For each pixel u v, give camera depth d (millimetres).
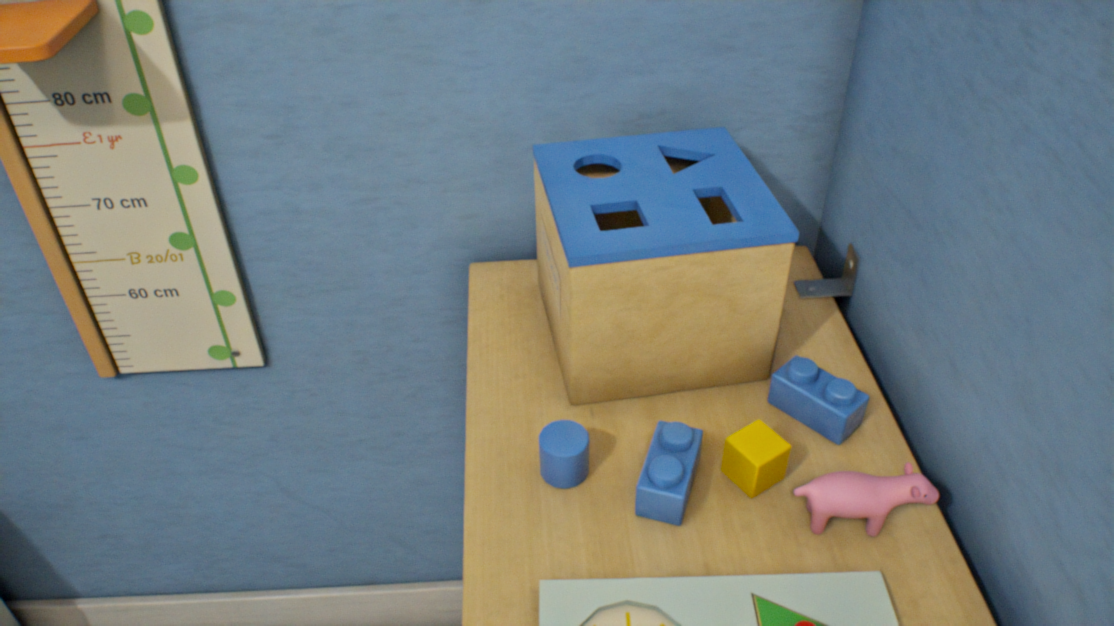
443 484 1028
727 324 631
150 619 1148
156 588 1128
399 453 990
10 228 775
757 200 621
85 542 1061
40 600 1129
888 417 640
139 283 808
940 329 596
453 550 1109
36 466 972
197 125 725
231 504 1030
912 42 611
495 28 689
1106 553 426
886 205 673
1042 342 475
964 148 549
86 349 869
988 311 531
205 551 1084
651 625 507
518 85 721
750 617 505
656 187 638
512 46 699
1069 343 451
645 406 656
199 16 668
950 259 576
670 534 563
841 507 539
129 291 813
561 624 504
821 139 769
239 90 708
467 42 695
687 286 603
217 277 809
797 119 755
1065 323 453
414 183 773
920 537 556
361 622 1177
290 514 1047
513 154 761
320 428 958
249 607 1141
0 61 569
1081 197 434
